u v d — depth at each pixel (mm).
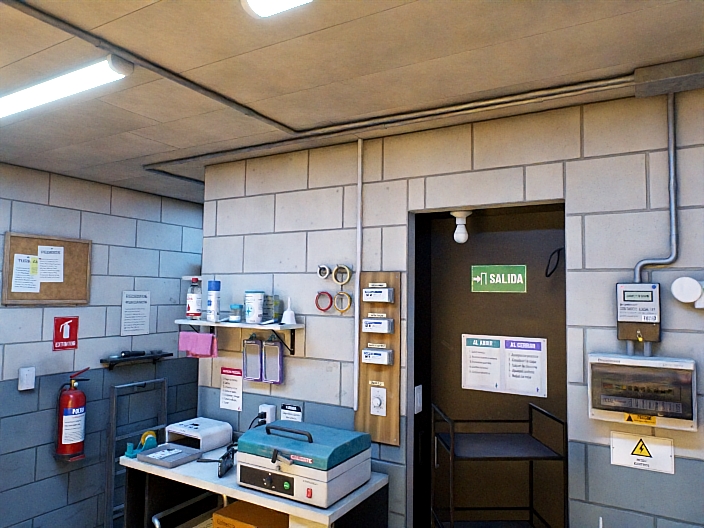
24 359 2853
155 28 1338
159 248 3658
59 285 3016
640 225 1700
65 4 1231
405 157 2162
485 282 2234
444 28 1317
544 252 2116
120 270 3384
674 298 1639
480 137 2000
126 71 1522
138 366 3489
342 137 2251
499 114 1938
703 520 1567
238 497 1920
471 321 2256
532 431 1987
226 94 1779
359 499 1896
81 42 1419
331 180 2349
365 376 2183
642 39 1358
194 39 1393
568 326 1799
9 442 2779
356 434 1974
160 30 1348
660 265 1664
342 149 2328
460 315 2284
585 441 1747
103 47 1396
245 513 2088
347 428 2228
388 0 1194
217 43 1413
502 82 1646
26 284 2855
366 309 2200
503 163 1947
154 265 3618
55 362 3002
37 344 2916
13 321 2807
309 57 1490
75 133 2248
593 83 1607
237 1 1208
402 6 1219
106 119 2058
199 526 2309
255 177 2590
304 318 2382
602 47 1405
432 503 1951
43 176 2962
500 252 2209
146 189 3474
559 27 1304
